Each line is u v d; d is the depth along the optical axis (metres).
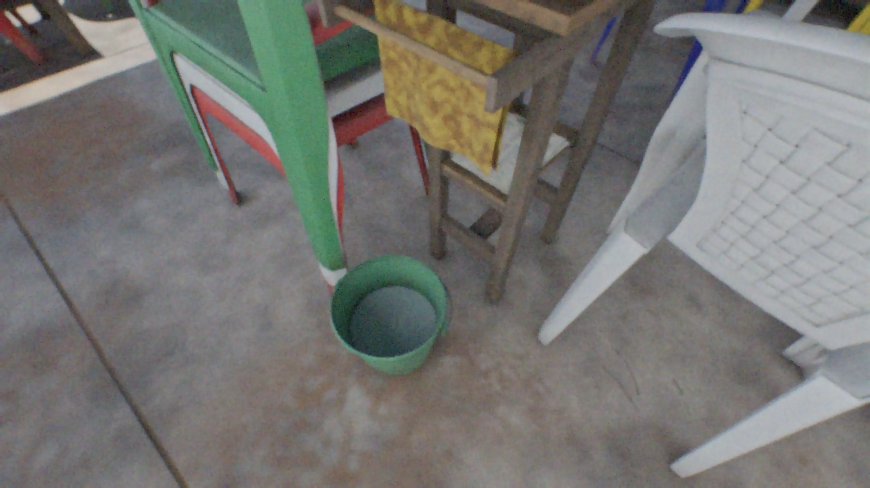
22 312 0.967
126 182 1.242
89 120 1.424
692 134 0.808
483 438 0.824
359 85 0.747
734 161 0.411
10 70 1.605
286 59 0.519
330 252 0.836
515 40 0.803
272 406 0.851
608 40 1.898
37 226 1.128
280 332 0.954
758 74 0.333
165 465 0.779
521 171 0.644
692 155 0.833
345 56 0.683
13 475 0.762
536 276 1.071
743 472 0.799
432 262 1.089
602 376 0.910
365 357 0.714
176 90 0.888
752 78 0.340
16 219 1.148
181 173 1.273
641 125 1.495
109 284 1.021
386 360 0.713
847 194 0.338
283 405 0.853
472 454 0.805
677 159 0.869
